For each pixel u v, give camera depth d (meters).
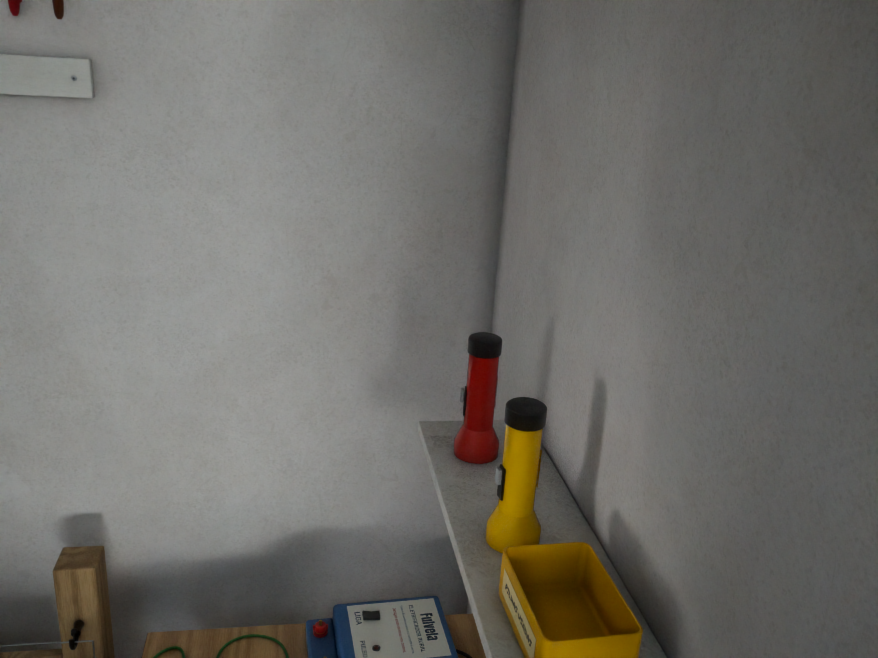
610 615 0.834
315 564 1.691
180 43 1.308
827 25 0.576
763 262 0.654
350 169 1.421
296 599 1.714
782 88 0.629
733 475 0.699
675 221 0.807
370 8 1.335
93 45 1.289
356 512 1.663
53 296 1.415
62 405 1.486
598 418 1.012
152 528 1.602
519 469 0.937
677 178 0.802
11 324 1.420
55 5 1.215
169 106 1.338
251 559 1.662
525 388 1.336
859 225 0.543
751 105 0.672
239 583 1.678
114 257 1.409
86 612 1.410
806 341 0.599
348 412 1.582
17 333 1.428
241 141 1.376
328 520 1.659
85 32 1.281
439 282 1.520
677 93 0.803
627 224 0.924
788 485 0.621
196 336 1.481
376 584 1.733
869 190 0.533
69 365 1.462
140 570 1.630
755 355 0.666
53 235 1.380
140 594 1.649
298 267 1.467
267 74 1.345
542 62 1.244
